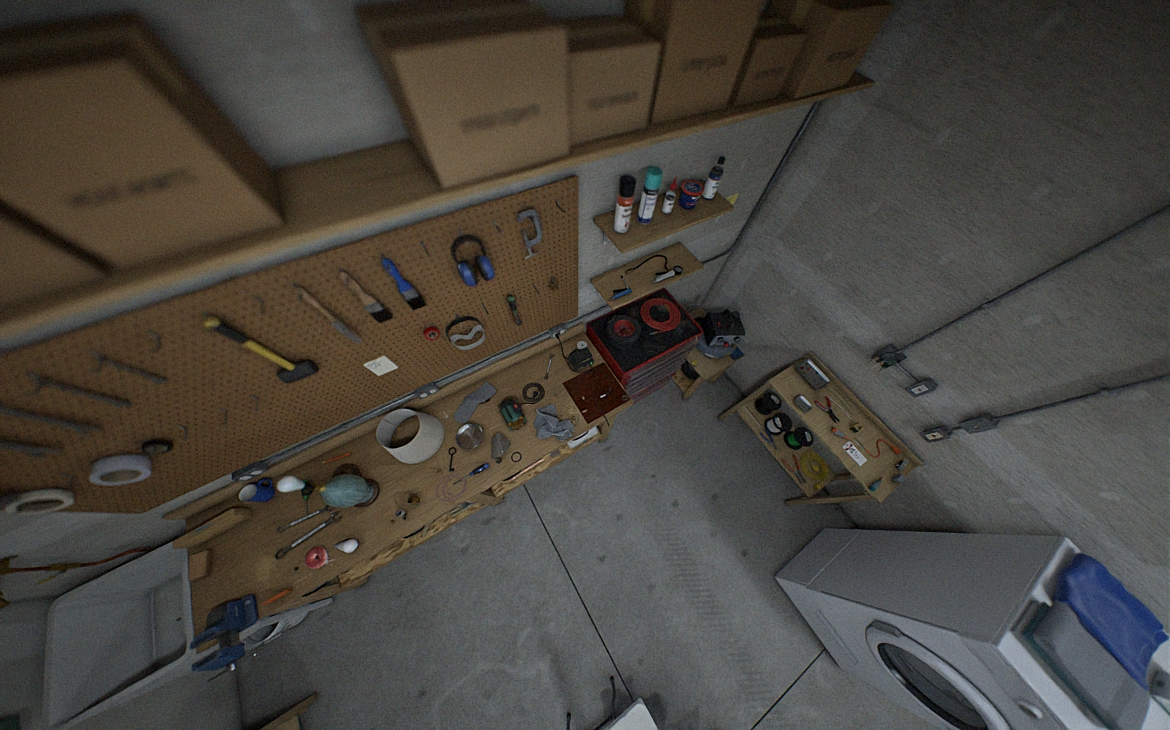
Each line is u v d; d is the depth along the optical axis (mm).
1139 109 821
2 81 325
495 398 1730
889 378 1727
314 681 1796
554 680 1889
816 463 2335
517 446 1620
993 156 1076
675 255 1711
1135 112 827
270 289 812
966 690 1149
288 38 528
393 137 719
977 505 1632
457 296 1183
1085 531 1308
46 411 742
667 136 836
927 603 1302
